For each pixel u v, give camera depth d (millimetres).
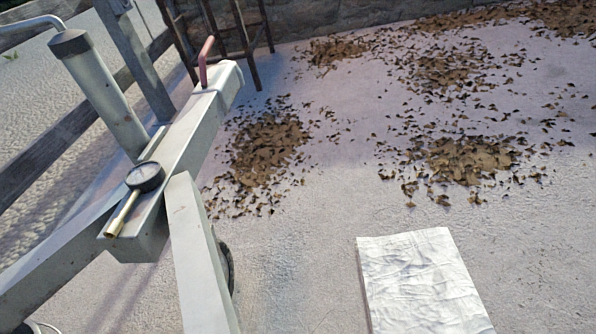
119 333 832
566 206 828
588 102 1106
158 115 1684
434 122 1208
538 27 1594
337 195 1033
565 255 736
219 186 1199
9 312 388
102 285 965
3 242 1242
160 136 566
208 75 740
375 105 1385
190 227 393
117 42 1433
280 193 1098
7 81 3195
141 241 405
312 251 893
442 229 841
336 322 734
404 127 1222
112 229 392
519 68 1358
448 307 691
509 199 881
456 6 1982
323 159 1185
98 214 452
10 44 1042
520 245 776
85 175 1488
